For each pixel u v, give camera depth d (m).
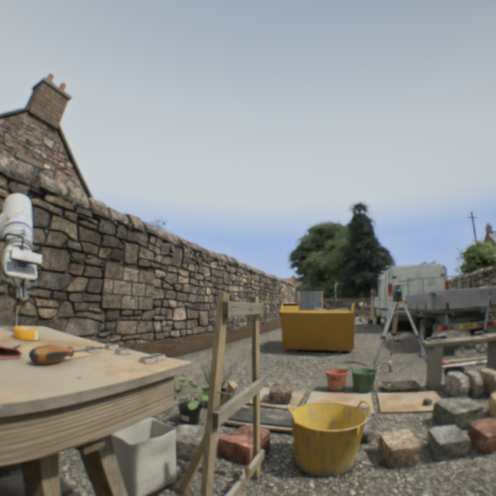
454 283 8.772
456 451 0.901
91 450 0.298
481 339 1.970
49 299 2.188
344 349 4.437
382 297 8.394
